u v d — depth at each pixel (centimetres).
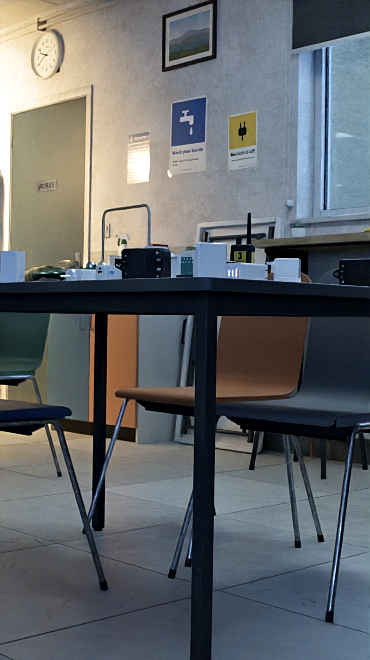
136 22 586.3
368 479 416.6
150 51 576.9
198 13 547.0
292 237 451.6
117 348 533.4
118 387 532.5
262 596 236.3
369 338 268.0
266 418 238.5
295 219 493.3
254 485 397.1
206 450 182.9
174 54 560.9
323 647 199.2
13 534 299.1
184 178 554.8
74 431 568.6
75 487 235.1
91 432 557.1
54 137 645.1
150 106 576.4
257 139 515.0
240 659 191.5
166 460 464.0
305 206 500.1
